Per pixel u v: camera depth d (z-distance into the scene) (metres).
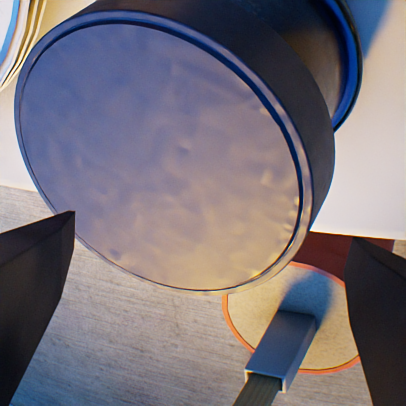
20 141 0.216
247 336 0.949
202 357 1.521
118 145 0.194
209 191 0.185
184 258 0.200
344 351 0.870
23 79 0.204
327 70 0.214
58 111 0.201
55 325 1.763
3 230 1.690
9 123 0.365
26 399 2.064
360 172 0.271
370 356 0.118
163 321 1.531
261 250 0.184
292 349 0.817
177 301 1.477
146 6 0.176
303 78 0.176
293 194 0.171
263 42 0.174
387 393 0.108
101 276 1.571
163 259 0.205
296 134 0.165
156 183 0.193
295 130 0.165
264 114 0.166
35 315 0.122
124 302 1.571
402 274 0.112
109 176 0.201
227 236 0.188
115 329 1.636
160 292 1.492
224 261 0.193
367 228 0.280
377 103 0.256
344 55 0.230
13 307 0.110
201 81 0.172
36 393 2.007
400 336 0.107
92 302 1.633
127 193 0.201
